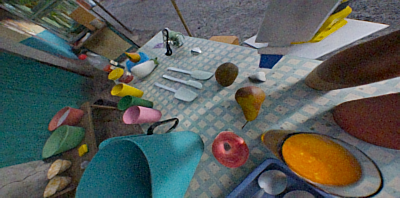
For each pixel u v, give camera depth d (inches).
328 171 4.10
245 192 7.22
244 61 12.58
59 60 93.76
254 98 7.86
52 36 142.47
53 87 63.48
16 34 89.24
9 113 38.44
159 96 15.46
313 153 4.47
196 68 15.25
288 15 3.63
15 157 30.25
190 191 8.55
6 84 47.62
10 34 83.54
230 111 10.38
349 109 6.47
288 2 3.45
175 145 5.80
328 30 13.73
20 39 85.87
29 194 25.05
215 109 11.09
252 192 7.09
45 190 25.53
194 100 12.69
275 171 6.97
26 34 100.68
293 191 6.21
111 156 5.64
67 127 32.14
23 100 45.55
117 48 60.35
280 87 9.66
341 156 4.15
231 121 9.90
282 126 8.25
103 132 55.91
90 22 43.14
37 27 138.85
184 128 11.43
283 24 3.85
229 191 7.65
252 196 7.00
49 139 33.57
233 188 7.64
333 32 14.35
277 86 9.80
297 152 4.67
